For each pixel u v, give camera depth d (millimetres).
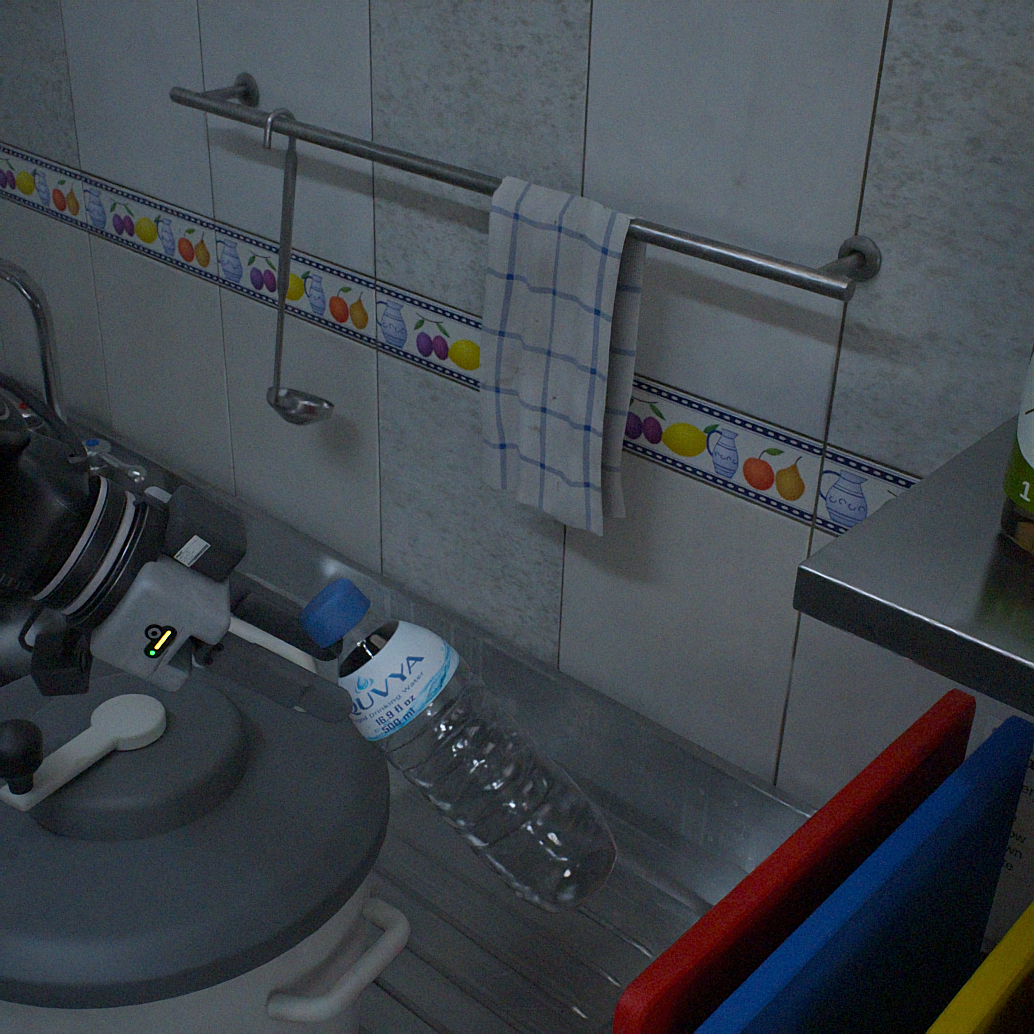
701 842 1329
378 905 952
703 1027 750
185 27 1469
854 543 792
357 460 1529
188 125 1524
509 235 1146
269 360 1574
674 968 785
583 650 1390
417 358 1405
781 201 1064
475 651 1460
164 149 1569
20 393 616
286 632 719
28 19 1661
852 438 1095
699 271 1137
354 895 941
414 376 1418
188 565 647
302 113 1393
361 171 1365
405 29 1261
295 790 942
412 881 1288
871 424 1079
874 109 990
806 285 986
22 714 1003
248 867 880
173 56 1500
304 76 1372
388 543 1544
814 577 766
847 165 1017
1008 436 918
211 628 633
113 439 1815
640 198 1151
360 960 905
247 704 1019
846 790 921
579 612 1375
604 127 1151
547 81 1174
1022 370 981
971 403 1016
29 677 1049
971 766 946
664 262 1157
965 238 976
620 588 1325
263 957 856
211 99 1365
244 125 1460
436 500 1463
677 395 1197
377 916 946
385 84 1302
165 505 655
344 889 899
